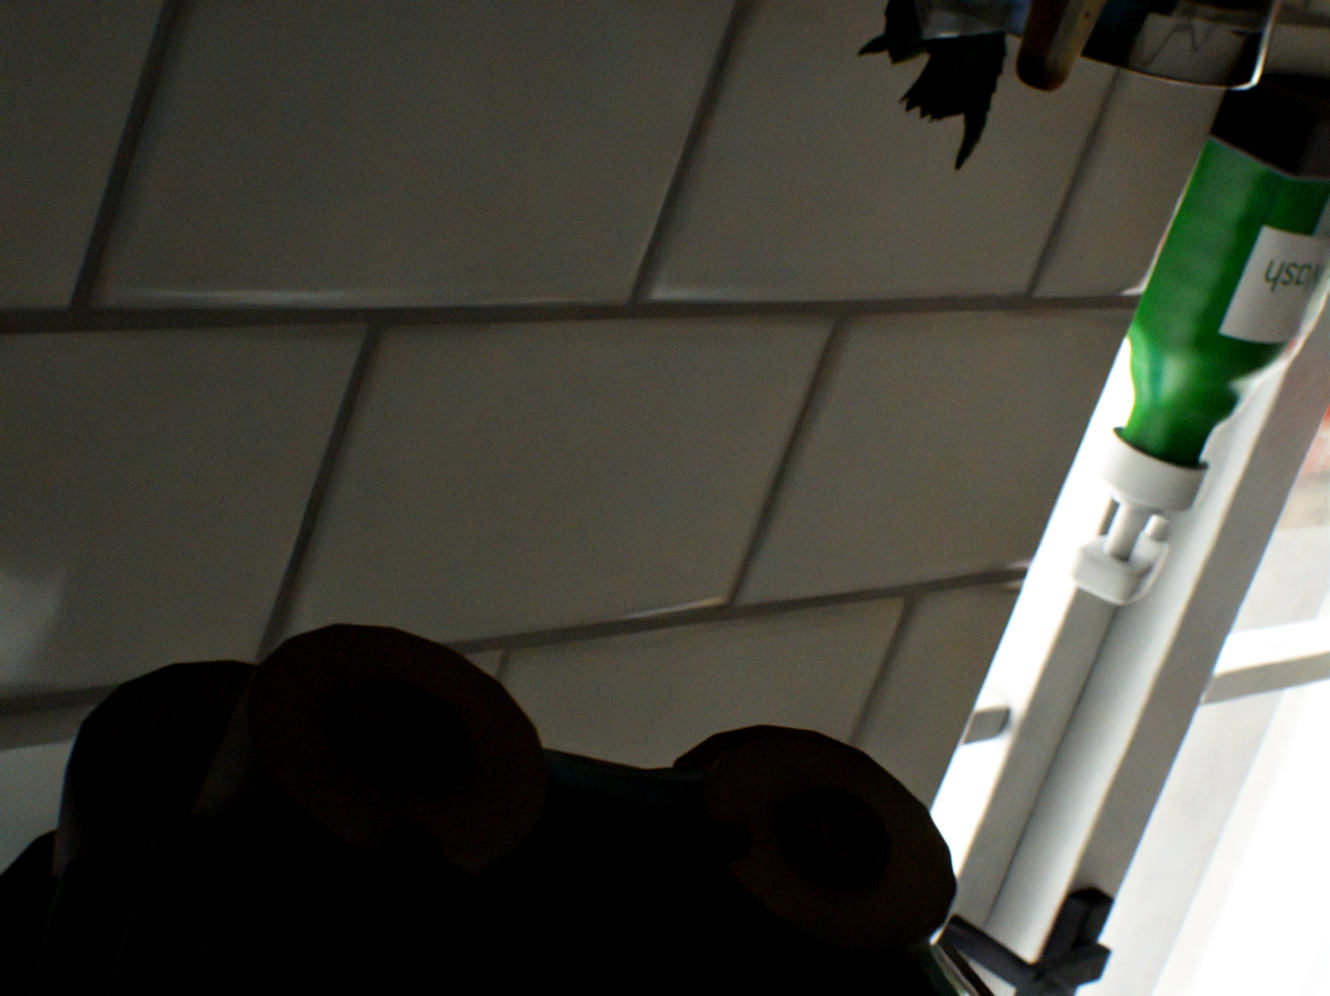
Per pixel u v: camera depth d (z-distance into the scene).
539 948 0.100
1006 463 0.875
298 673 0.100
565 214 0.694
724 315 0.755
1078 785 1.407
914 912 0.104
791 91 0.732
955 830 1.391
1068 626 1.363
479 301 0.687
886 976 0.102
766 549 0.810
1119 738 1.395
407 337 0.676
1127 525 1.066
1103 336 0.882
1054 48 0.471
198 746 0.111
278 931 0.094
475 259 0.679
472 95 0.656
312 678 0.100
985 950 1.392
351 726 0.099
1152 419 1.049
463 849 0.098
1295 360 1.344
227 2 0.597
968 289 0.823
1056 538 1.357
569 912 0.100
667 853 0.101
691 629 0.803
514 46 0.658
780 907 0.102
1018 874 1.426
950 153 0.789
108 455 0.627
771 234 0.751
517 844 0.099
